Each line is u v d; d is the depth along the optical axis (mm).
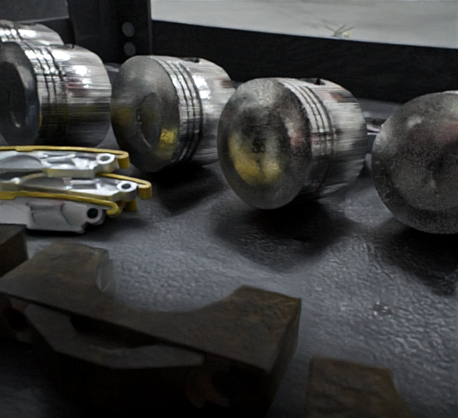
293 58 637
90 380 195
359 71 609
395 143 318
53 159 339
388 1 3669
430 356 232
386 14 2988
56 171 332
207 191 378
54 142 401
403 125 314
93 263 244
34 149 344
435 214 310
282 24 2540
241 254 301
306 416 170
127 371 189
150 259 294
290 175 314
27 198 318
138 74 370
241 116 333
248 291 228
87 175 334
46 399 204
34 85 376
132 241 311
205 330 204
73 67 394
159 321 208
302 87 317
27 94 381
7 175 339
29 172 338
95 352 194
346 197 376
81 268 240
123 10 703
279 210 354
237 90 336
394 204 328
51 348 198
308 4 3403
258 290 229
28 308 216
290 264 294
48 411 199
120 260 292
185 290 268
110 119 405
